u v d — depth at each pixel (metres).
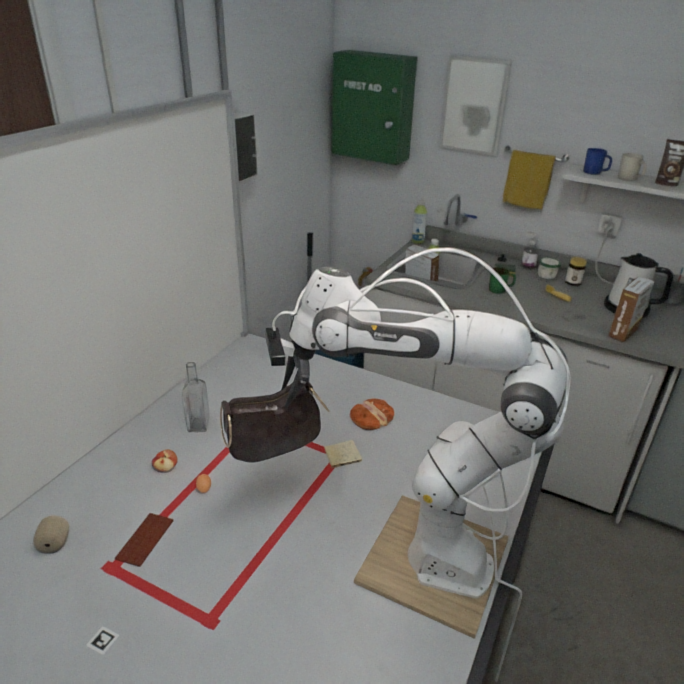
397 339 1.113
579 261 2.571
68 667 1.277
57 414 1.691
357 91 2.708
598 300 2.505
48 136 1.419
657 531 2.592
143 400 2.013
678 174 2.298
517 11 2.397
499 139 2.660
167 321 2.019
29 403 1.594
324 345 1.152
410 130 2.818
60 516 1.543
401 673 1.295
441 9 2.525
